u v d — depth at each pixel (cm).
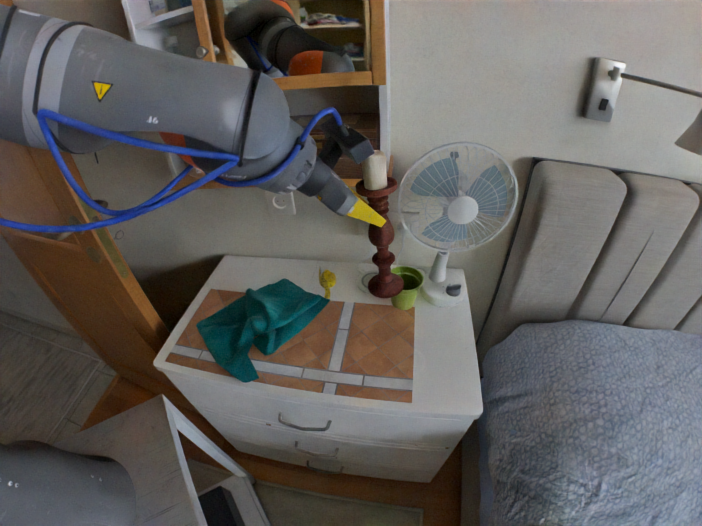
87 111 21.6
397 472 92.6
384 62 48.1
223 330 75.2
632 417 45.5
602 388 52.2
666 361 52.8
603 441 45.8
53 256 77.7
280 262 97.8
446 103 63.3
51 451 33.7
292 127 36.7
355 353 69.3
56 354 158.9
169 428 55.1
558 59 51.4
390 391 61.1
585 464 45.1
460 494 99.1
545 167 61.3
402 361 66.6
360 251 94.5
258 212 91.8
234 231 98.2
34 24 16.8
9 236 85.4
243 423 84.3
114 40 21.6
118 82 21.6
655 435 41.7
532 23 48.4
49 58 17.9
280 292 85.4
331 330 75.0
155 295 131.7
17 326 179.8
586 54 49.0
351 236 91.6
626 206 57.2
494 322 91.4
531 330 75.1
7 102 17.2
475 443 94.0
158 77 22.9
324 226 91.0
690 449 37.8
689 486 36.0
